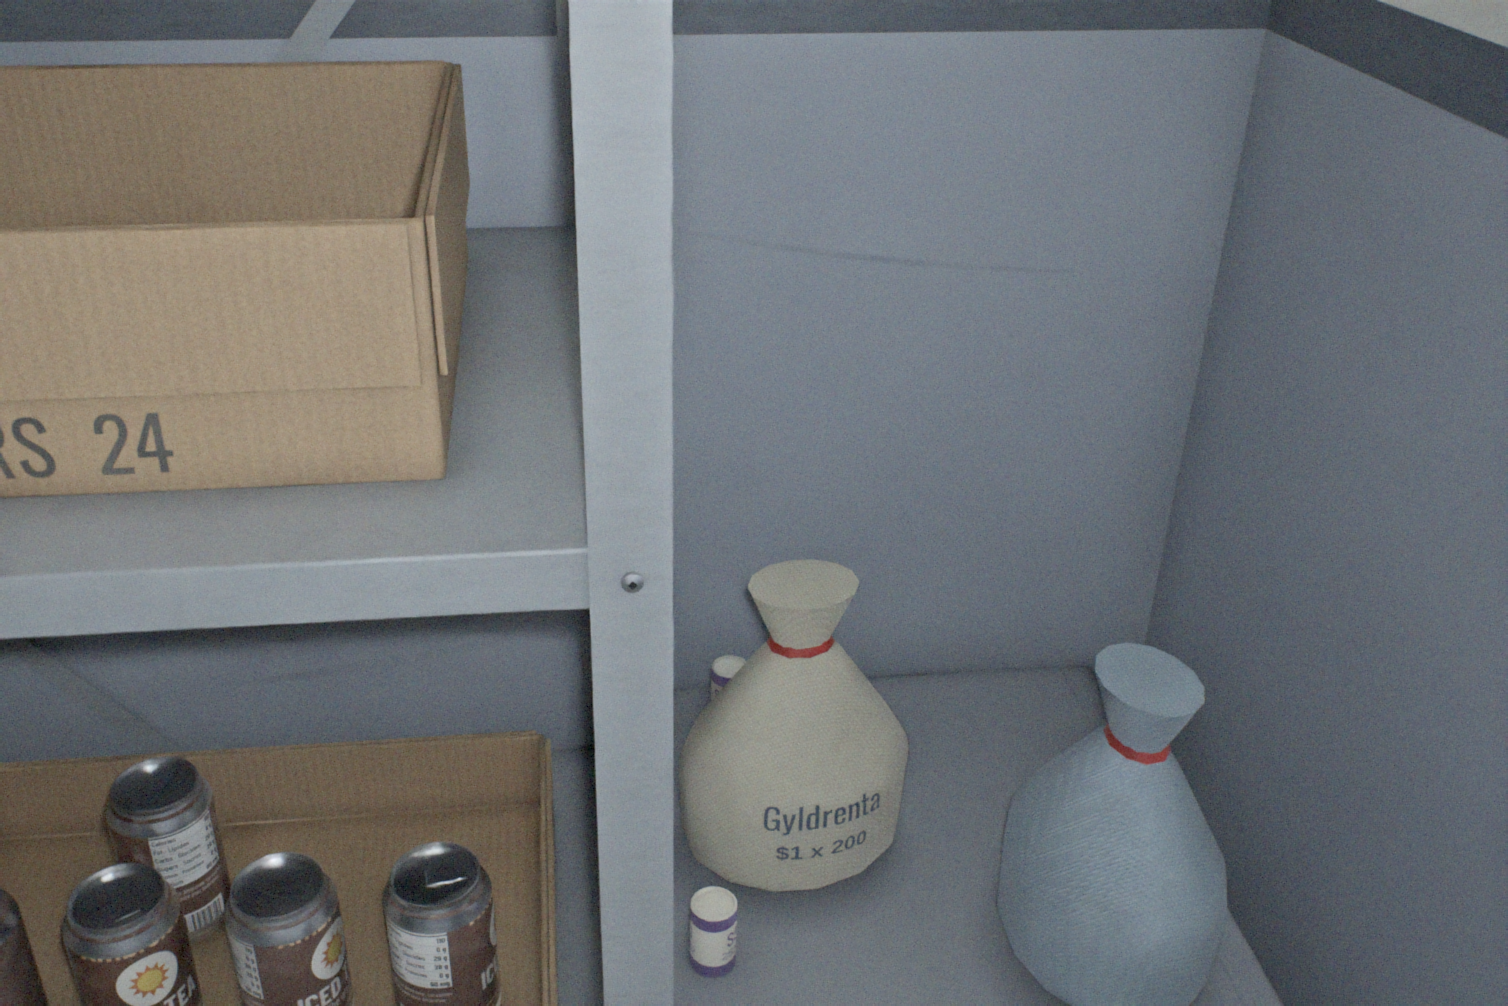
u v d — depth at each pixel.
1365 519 0.847
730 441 1.044
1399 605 0.816
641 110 0.499
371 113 0.832
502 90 0.903
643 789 0.650
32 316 0.575
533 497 0.625
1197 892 0.794
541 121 0.915
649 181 0.511
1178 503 1.104
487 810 1.088
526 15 0.882
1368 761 0.855
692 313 0.992
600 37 0.485
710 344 1.005
